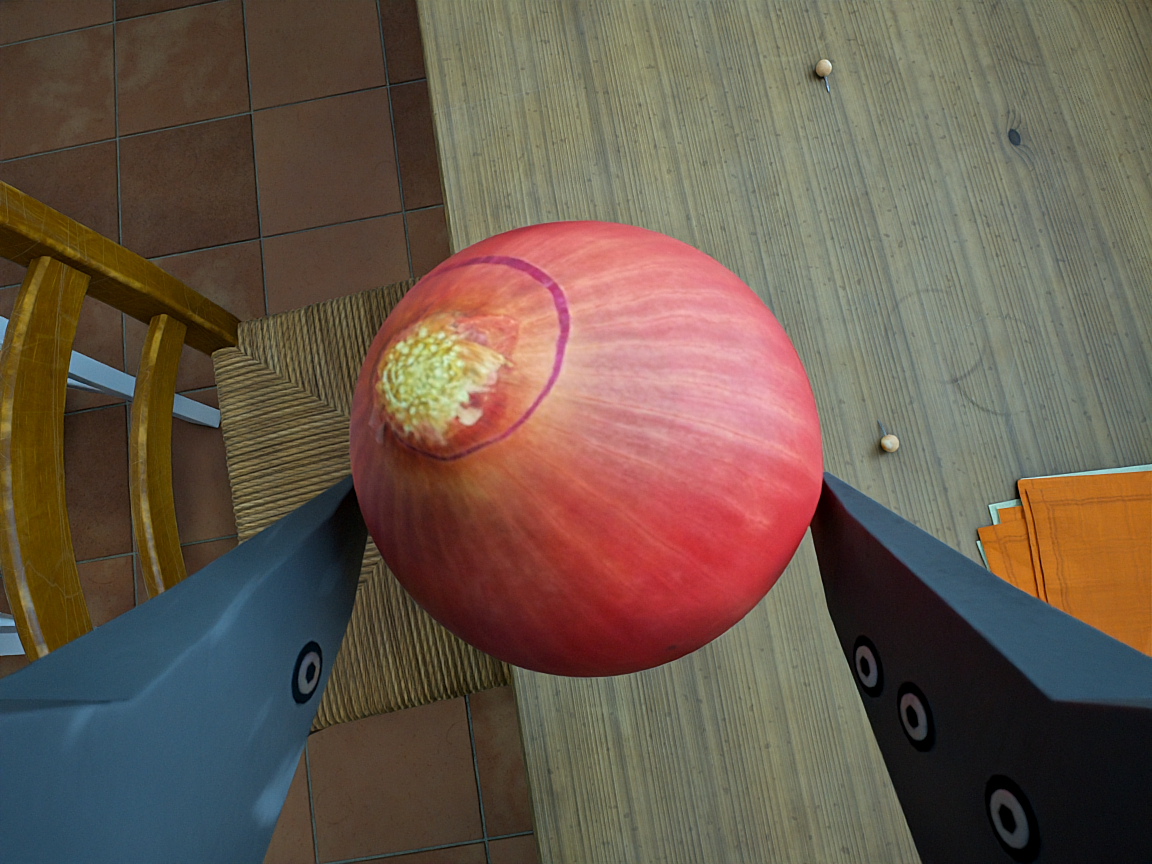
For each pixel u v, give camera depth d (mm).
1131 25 511
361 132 1373
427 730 1161
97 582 1232
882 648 102
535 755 437
